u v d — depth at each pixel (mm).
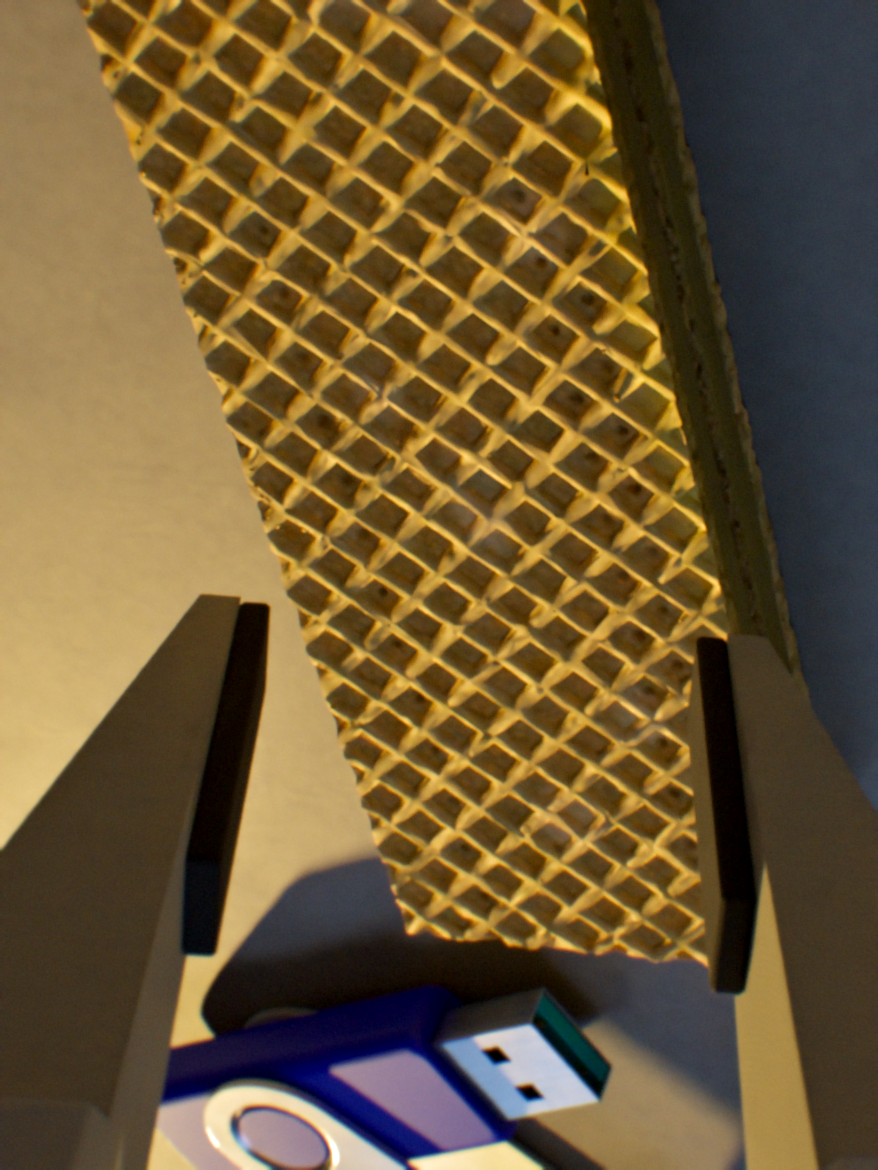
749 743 178
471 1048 284
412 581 237
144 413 252
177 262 222
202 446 253
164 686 179
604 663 236
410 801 254
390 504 232
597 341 213
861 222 216
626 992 284
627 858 250
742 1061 167
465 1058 285
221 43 206
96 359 250
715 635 230
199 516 259
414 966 292
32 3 226
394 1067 287
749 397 230
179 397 250
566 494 225
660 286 211
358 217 213
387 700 246
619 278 210
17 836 158
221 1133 302
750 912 166
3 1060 137
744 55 209
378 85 205
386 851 260
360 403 226
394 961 292
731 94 212
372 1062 288
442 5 199
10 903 151
